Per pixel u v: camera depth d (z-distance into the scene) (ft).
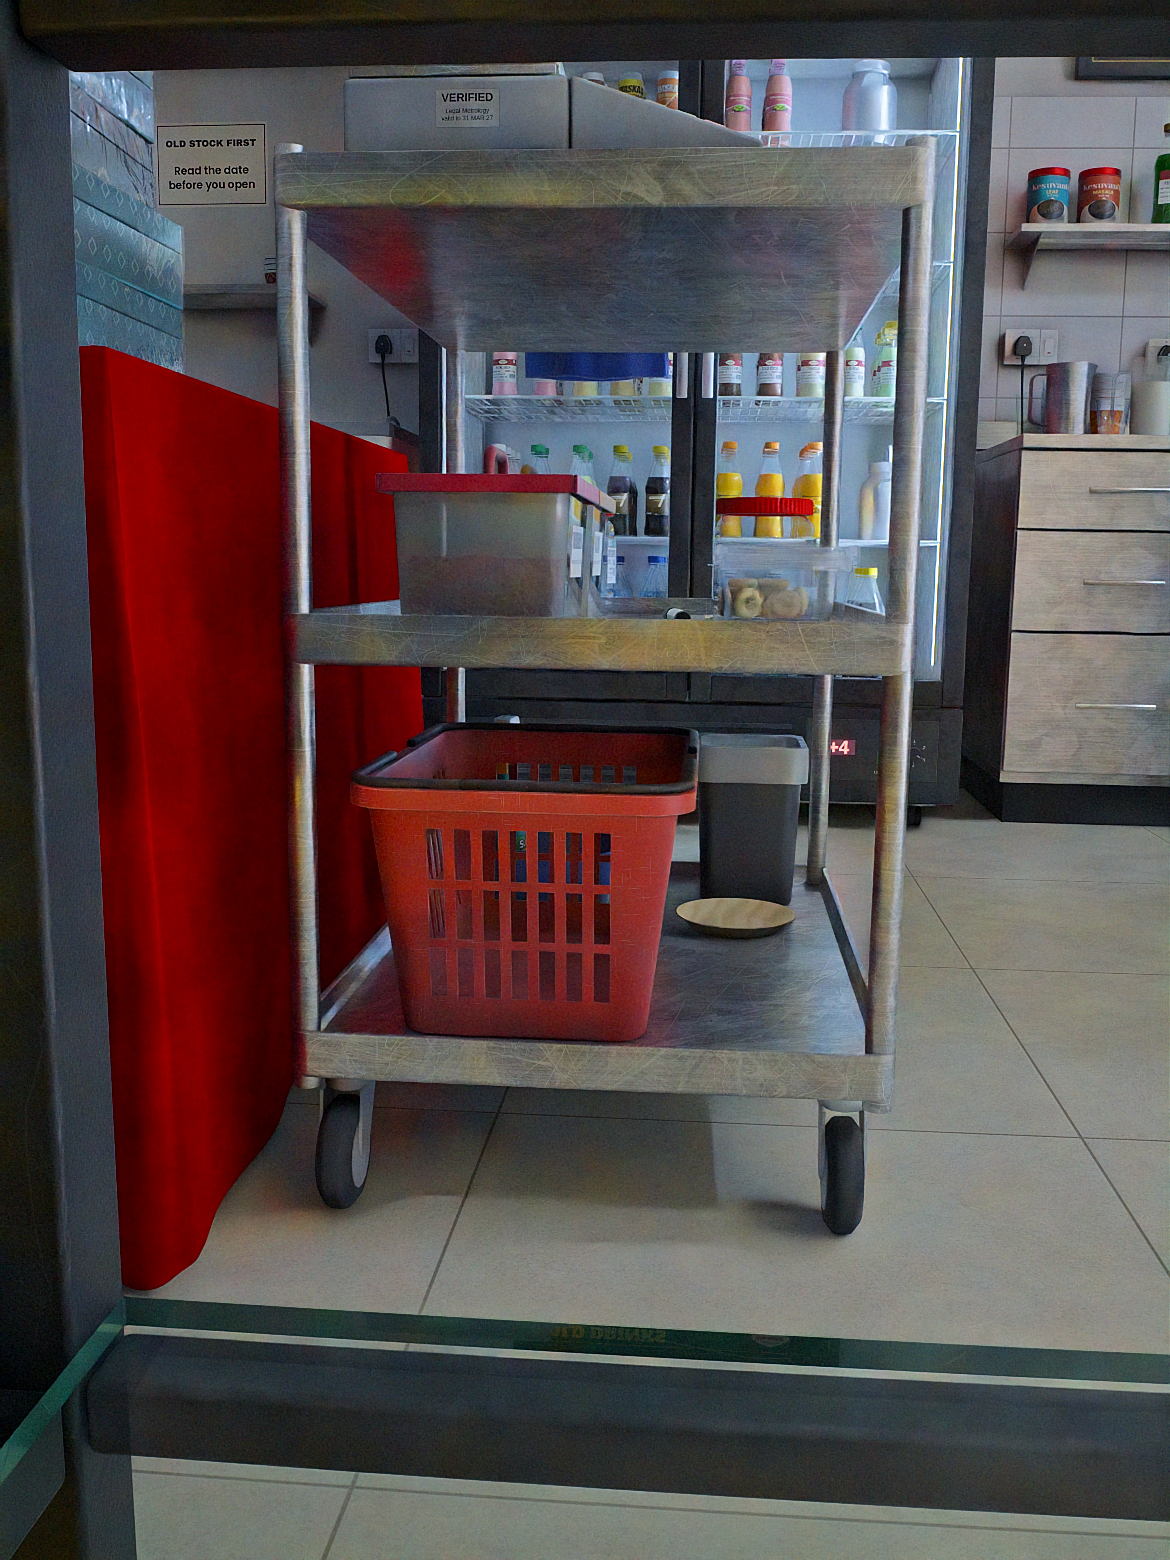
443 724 5.084
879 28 0.718
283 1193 4.099
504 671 9.796
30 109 0.763
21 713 0.794
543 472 11.502
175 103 11.518
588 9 0.715
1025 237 10.729
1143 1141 4.551
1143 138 10.926
